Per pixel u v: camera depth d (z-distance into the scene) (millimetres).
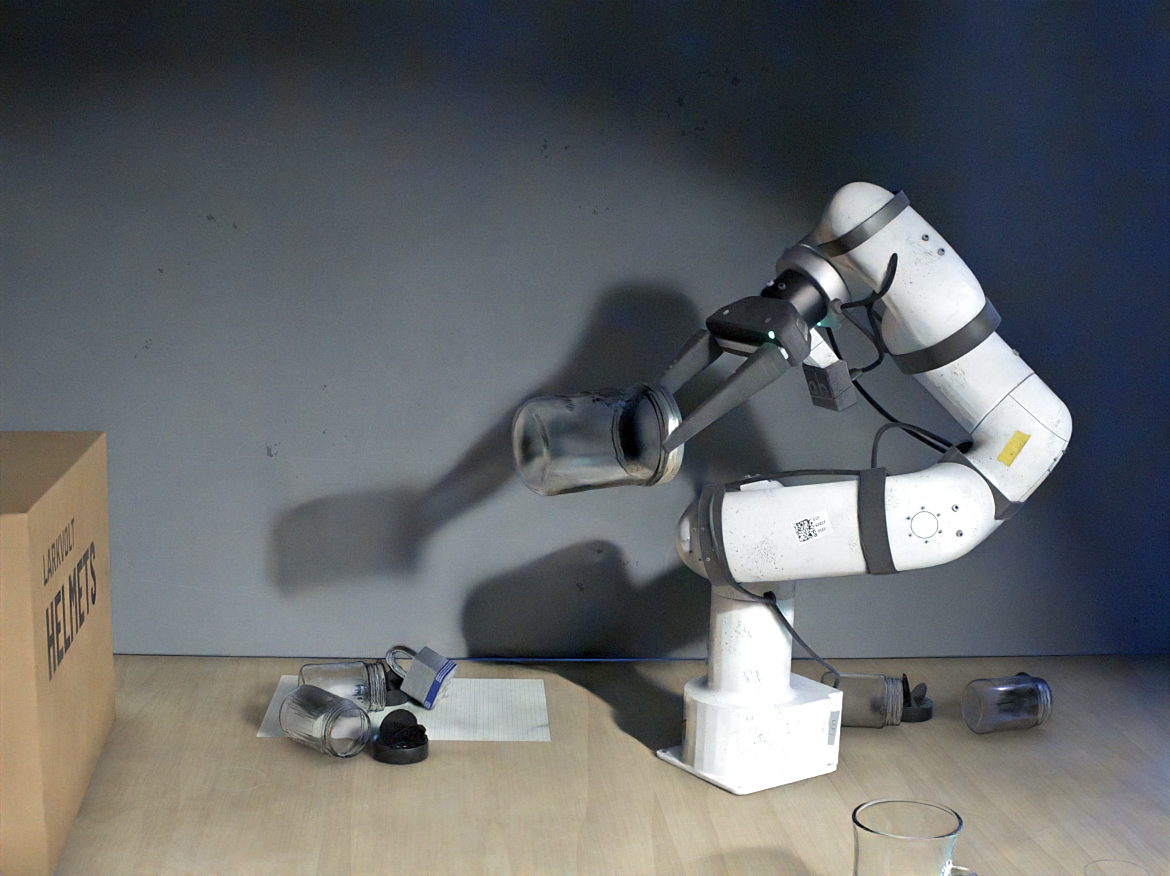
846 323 1819
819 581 1867
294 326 1760
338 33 1710
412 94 1729
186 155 1717
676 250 1786
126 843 1265
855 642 1885
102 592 1501
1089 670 1850
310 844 1287
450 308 1773
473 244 1764
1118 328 1851
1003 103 1793
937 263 1301
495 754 1524
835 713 1503
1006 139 1800
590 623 1849
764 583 1447
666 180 1772
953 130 1793
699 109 1762
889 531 1275
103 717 1492
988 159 1802
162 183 1719
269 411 1773
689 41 1748
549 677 1782
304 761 1483
